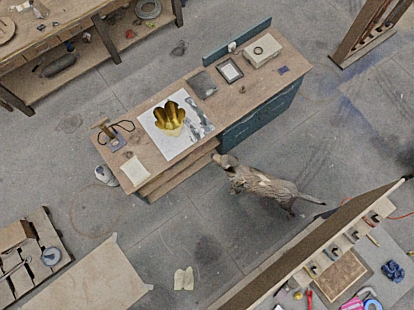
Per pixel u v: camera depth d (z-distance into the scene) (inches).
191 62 147.87
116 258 118.89
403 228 120.32
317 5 157.54
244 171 105.86
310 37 151.12
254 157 131.41
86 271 117.58
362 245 84.98
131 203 125.99
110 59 149.48
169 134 94.23
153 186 109.18
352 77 143.16
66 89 144.48
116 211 125.05
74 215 124.91
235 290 106.27
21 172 131.47
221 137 108.93
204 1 160.06
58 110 140.91
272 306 80.50
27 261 119.45
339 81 142.61
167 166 93.79
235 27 154.13
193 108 99.98
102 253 119.62
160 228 122.43
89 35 142.21
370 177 127.32
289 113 137.78
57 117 139.74
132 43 143.50
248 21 155.19
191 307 112.82
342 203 123.57
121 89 143.81
